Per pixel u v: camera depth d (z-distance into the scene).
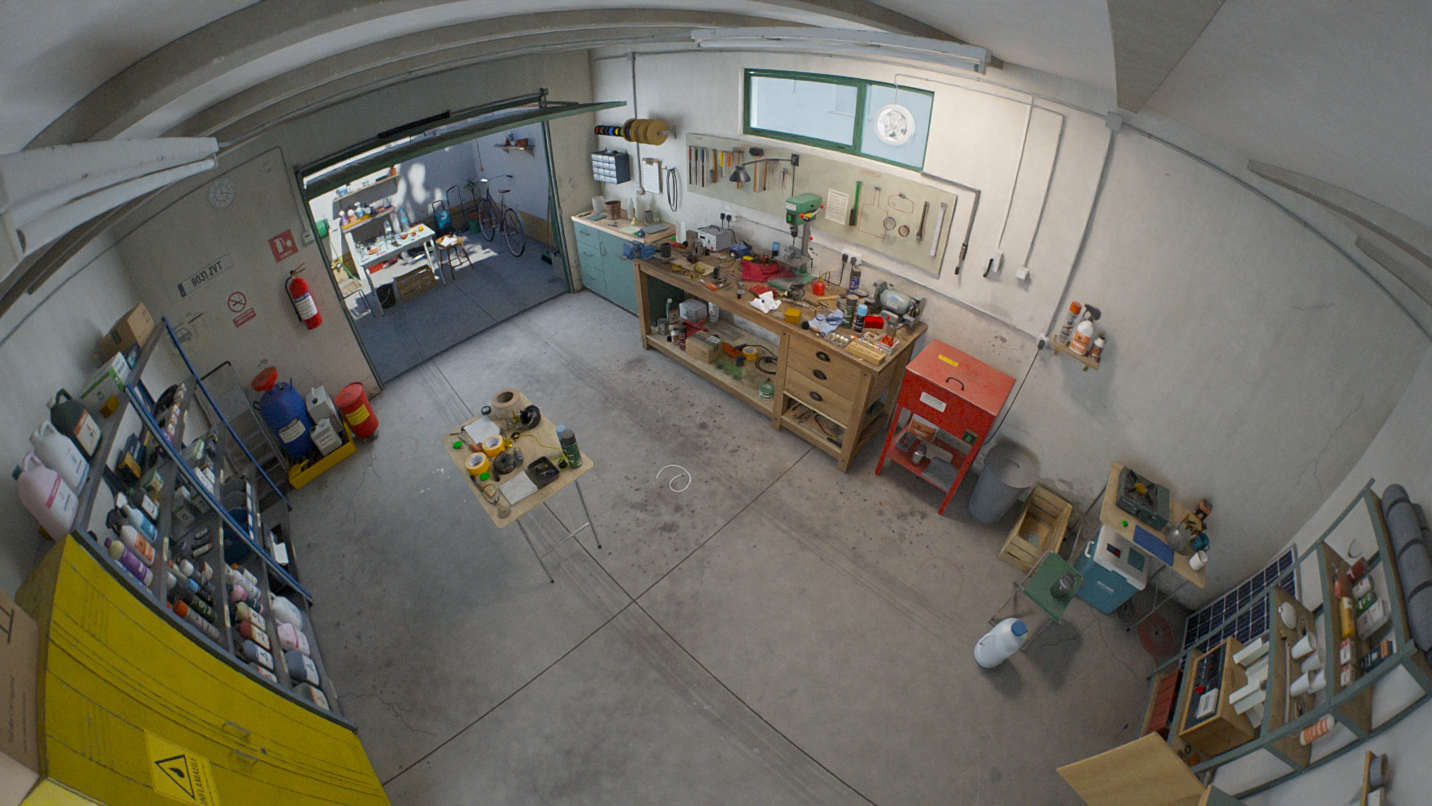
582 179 4.277
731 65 2.706
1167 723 1.393
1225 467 1.597
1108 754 1.129
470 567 2.494
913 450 2.788
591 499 2.907
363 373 3.507
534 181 5.413
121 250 1.308
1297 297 0.993
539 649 2.159
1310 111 0.179
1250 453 1.445
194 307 2.021
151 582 0.787
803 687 2.040
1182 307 1.544
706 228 3.536
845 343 2.595
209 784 0.491
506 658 2.103
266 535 2.199
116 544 0.655
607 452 3.208
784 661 2.146
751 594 2.435
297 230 2.506
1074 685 1.844
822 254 3.096
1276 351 1.178
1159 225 1.470
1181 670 1.515
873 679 2.046
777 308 2.877
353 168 2.226
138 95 0.134
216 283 2.115
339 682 1.825
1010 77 1.639
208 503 1.460
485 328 4.458
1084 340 1.974
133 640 0.522
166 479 1.141
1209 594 1.837
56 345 0.620
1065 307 2.063
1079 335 1.988
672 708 1.967
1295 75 0.140
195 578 1.108
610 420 3.445
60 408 0.496
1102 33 0.461
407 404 3.591
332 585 2.276
